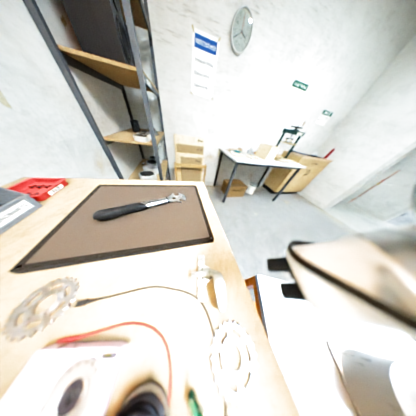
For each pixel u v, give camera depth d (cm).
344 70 139.6
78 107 56.5
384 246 6.8
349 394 18.0
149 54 99.7
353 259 7.5
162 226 26.5
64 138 48.5
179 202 34.9
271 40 109.2
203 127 151.2
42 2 43.3
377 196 228.4
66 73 49.2
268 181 248.7
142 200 32.9
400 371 16.3
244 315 17.1
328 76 140.5
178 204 34.0
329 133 203.1
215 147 175.2
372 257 6.8
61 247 19.5
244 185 195.7
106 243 21.3
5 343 12.2
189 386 11.9
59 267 18.1
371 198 235.8
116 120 92.3
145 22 72.5
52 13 46.8
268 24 102.0
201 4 88.1
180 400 11.2
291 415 11.5
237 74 121.2
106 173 75.1
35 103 39.1
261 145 153.5
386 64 144.8
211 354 13.7
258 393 12.2
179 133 150.1
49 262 17.5
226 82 123.9
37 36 41.0
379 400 15.4
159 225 26.6
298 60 123.8
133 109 123.3
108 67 57.3
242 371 12.9
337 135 196.8
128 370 12.0
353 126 178.5
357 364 18.8
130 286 17.7
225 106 139.6
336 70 137.8
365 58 135.5
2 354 11.7
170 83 115.2
